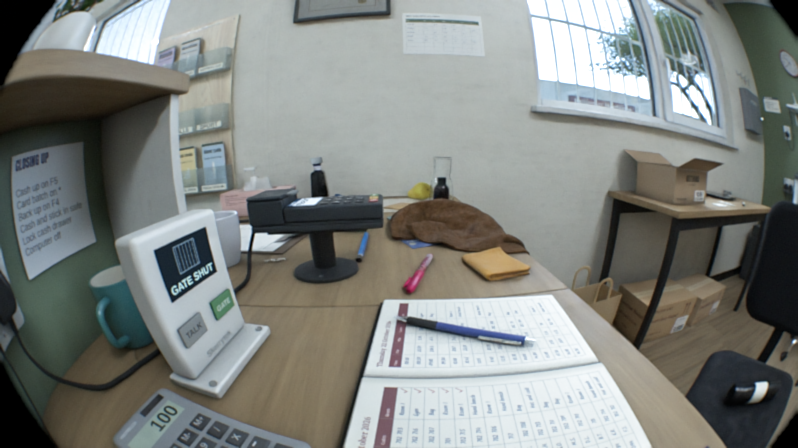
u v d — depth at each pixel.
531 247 1.283
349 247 0.598
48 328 0.131
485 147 1.141
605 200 1.246
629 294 1.225
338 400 0.213
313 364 0.259
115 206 0.290
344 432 0.174
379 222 0.427
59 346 0.140
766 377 0.237
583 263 1.334
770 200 1.262
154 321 0.175
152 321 0.176
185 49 0.864
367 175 1.142
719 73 1.102
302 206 0.415
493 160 1.159
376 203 0.420
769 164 1.210
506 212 1.226
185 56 0.876
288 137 1.073
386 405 0.194
